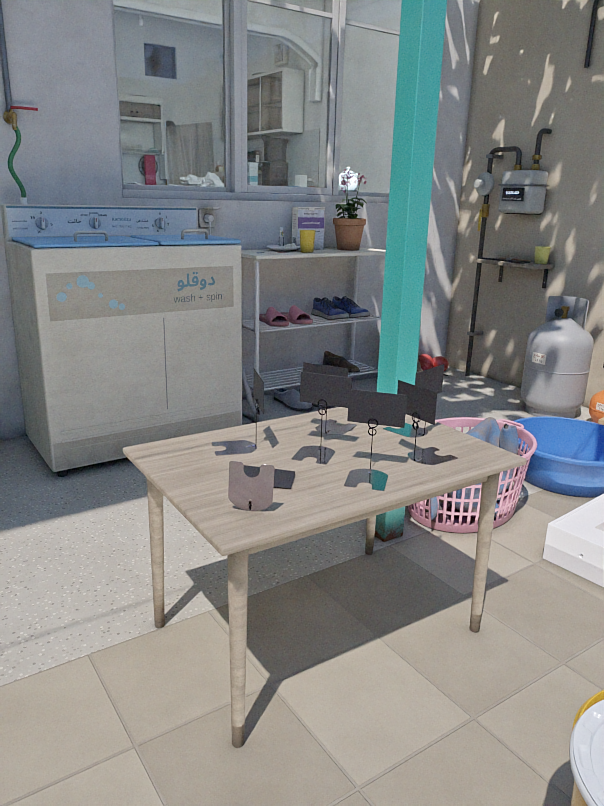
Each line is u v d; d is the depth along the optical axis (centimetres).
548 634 154.3
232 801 109.7
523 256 345.9
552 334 297.8
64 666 140.0
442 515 210.4
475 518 198.3
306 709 129.8
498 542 195.5
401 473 131.1
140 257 225.8
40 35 235.4
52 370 219.1
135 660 142.3
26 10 230.9
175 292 236.6
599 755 84.3
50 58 239.2
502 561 185.2
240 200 301.4
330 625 155.6
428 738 123.6
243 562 108.5
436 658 145.2
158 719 126.4
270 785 112.9
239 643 113.2
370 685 136.7
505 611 162.6
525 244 343.7
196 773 114.8
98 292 220.8
